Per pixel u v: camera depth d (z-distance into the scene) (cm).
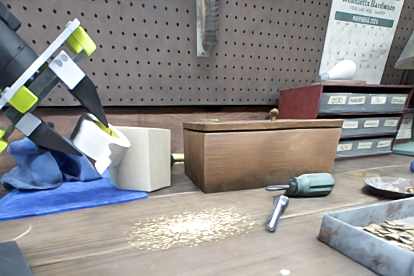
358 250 20.2
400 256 17.1
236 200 36.4
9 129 25.5
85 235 26.5
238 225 28.1
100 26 48.3
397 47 76.1
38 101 25.7
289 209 32.4
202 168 38.8
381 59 75.6
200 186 41.7
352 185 42.6
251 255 22.0
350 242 20.8
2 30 20.9
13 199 37.8
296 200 35.8
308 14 61.9
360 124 78.8
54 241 25.3
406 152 72.3
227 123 35.5
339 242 21.9
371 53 73.3
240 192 40.1
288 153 40.4
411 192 35.9
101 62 50.8
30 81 23.8
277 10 58.8
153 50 53.2
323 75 60.6
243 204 34.7
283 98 65.7
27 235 26.8
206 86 60.5
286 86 68.3
